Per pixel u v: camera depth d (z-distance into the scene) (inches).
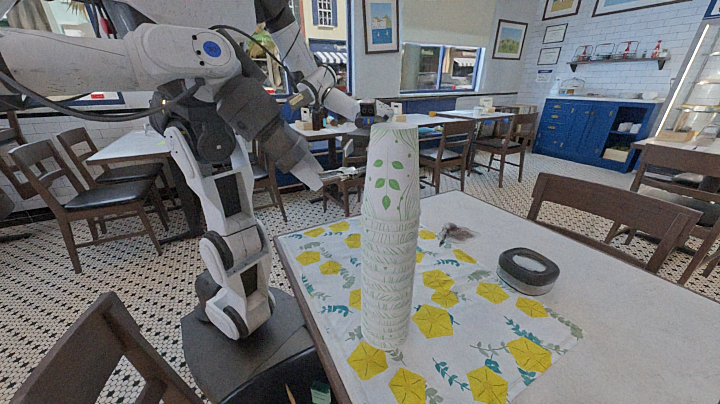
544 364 14.90
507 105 177.78
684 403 13.09
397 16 123.54
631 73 135.15
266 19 28.10
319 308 18.71
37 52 11.40
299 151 17.38
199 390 40.71
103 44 12.83
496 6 150.03
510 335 16.61
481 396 13.42
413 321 17.63
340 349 15.84
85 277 64.62
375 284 13.94
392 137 10.84
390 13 121.84
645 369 14.64
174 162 70.21
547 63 166.99
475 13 144.16
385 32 124.02
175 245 77.00
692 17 115.17
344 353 15.60
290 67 32.59
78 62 12.26
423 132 133.54
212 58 14.61
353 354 15.54
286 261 23.71
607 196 33.57
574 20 151.02
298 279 21.52
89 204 62.21
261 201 104.84
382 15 120.42
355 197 107.70
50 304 56.81
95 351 15.41
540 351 15.61
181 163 27.18
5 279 64.19
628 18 132.14
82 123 86.83
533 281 18.84
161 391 19.48
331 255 24.37
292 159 17.14
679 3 117.46
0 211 60.77
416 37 132.39
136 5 18.28
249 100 16.13
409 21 127.48
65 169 67.58
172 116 26.28
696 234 53.12
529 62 176.31
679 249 71.36
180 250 74.69
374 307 14.58
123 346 17.45
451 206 33.73
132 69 13.47
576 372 14.52
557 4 155.93
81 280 63.65
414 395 13.49
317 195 109.90
